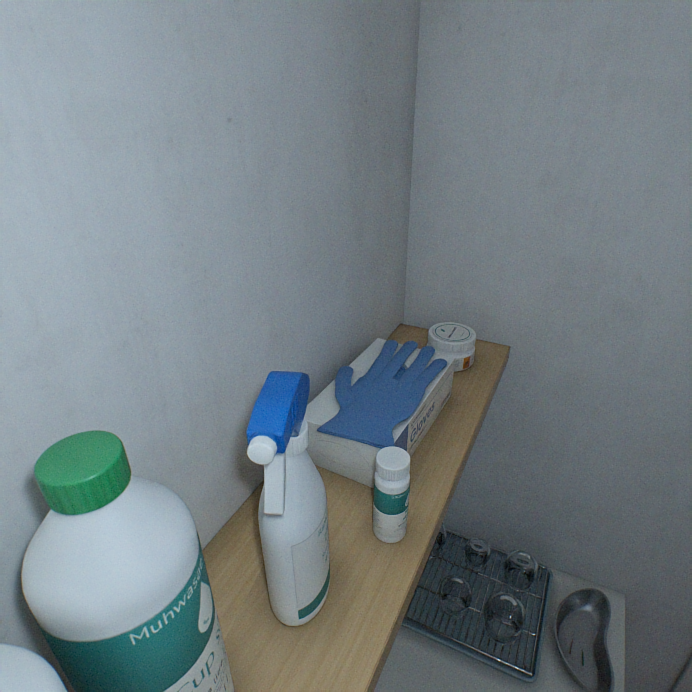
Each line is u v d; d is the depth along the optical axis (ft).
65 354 1.018
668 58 1.961
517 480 3.230
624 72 2.041
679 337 2.405
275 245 1.622
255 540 1.642
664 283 2.328
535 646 2.864
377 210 2.323
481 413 2.226
